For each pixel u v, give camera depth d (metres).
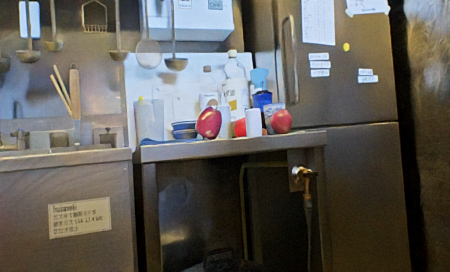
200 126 1.019
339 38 1.564
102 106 1.508
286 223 1.396
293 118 1.464
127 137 1.535
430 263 1.573
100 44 1.521
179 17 1.489
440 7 1.463
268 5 1.549
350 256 1.511
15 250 0.847
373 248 1.552
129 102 1.495
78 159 0.893
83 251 0.895
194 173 1.621
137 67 1.538
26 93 1.418
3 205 0.844
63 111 1.457
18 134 1.276
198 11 1.517
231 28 1.558
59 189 0.886
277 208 1.466
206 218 1.626
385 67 1.637
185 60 1.295
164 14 1.469
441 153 1.493
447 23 1.437
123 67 1.548
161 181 1.570
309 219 1.096
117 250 0.921
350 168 1.539
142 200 0.977
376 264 1.552
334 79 1.542
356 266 1.518
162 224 1.560
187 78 1.599
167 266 1.556
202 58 1.643
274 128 1.138
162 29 1.477
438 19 1.475
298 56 1.490
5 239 0.841
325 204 1.115
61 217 0.883
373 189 1.572
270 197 1.525
